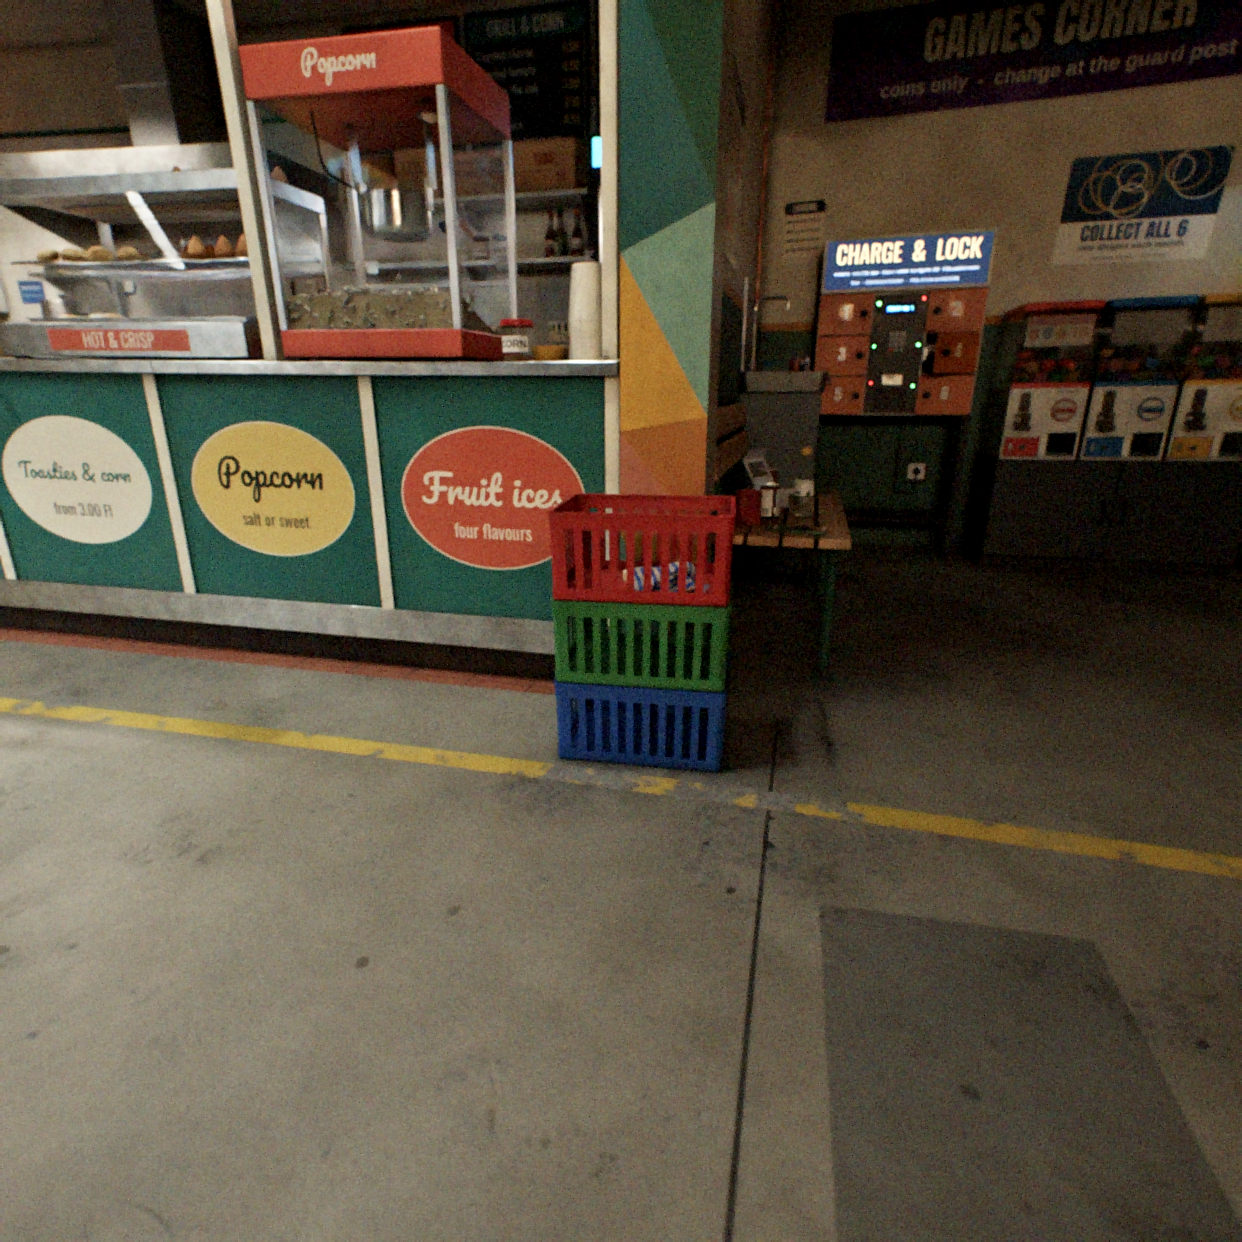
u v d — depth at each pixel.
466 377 1.980
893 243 3.469
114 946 1.175
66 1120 0.907
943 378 3.578
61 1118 0.910
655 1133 0.877
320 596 2.304
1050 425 3.413
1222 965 1.143
